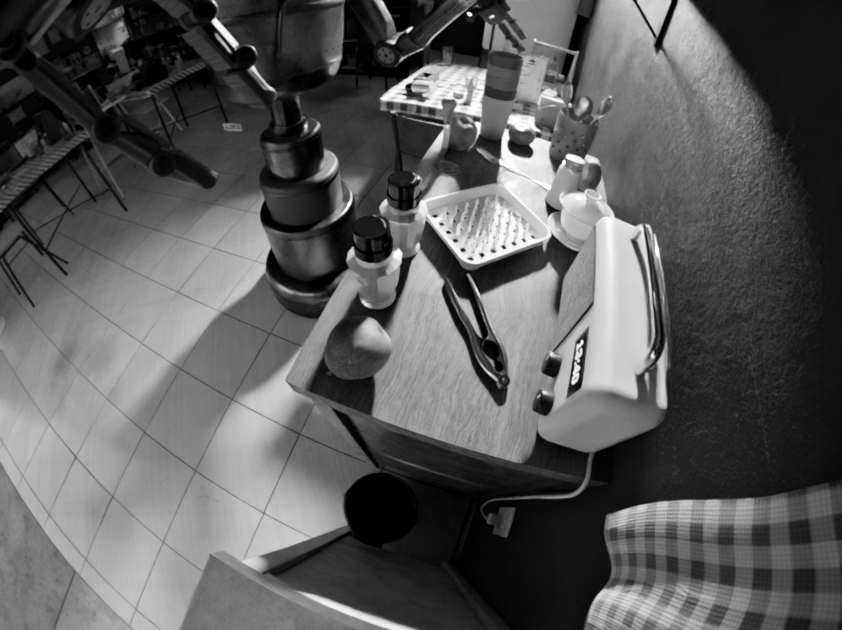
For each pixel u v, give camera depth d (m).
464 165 0.652
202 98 3.222
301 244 1.107
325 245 1.154
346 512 0.777
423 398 0.373
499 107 0.648
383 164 2.135
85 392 1.090
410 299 0.450
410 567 0.699
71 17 0.143
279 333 1.367
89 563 0.677
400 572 0.611
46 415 0.977
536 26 1.446
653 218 0.400
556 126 0.655
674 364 0.279
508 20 0.740
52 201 2.037
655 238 0.320
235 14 0.450
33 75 0.060
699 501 0.125
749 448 0.147
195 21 0.108
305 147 0.897
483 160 0.670
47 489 0.787
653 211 0.403
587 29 1.178
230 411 1.153
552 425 0.297
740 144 0.209
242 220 1.777
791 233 0.146
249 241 1.676
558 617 0.265
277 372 1.266
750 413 0.158
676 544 0.124
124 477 0.920
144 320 1.350
